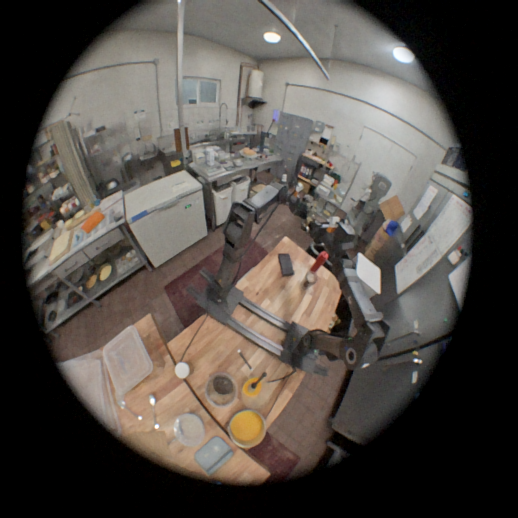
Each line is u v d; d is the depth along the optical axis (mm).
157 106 2063
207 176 1600
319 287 769
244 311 645
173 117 2474
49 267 420
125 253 1400
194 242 1946
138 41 951
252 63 2831
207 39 1718
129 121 1800
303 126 2785
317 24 876
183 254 1846
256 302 685
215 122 3359
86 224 786
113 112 1452
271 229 2416
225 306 602
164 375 361
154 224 1291
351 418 394
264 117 3842
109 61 836
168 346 465
